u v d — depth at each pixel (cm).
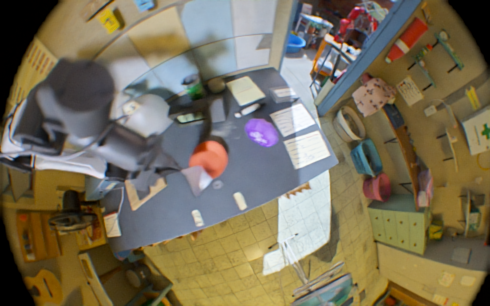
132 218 29.1
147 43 14.3
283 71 156.9
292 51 167.6
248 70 42.4
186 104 28.2
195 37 20.4
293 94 38.2
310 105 143.6
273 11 18.2
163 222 29.9
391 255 70.4
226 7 14.5
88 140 5.0
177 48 21.0
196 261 101.5
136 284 61.1
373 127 102.1
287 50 165.3
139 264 91.9
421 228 37.6
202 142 35.2
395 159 83.9
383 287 84.1
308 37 149.2
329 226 113.2
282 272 102.1
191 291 91.3
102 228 35.6
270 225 113.0
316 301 22.0
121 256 54.9
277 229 112.3
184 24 15.1
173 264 98.1
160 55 19.9
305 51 179.6
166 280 91.6
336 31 177.6
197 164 33.2
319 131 37.4
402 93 48.8
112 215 27.4
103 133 6.0
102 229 35.3
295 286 97.6
